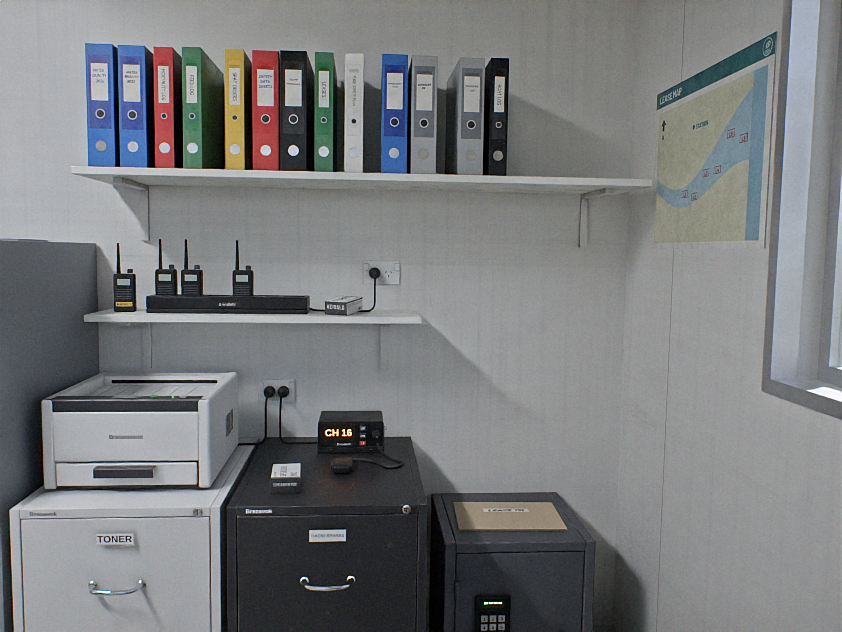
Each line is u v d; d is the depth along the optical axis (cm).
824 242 146.1
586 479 235.7
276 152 190.8
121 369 221.1
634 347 222.9
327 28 216.8
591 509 236.7
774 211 146.6
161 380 204.5
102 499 167.4
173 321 197.4
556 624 196.0
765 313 149.6
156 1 212.4
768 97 149.1
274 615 166.9
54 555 161.7
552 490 235.1
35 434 177.0
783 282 146.0
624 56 224.4
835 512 127.6
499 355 229.8
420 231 224.4
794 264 145.8
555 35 222.2
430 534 233.3
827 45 142.5
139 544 163.0
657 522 204.5
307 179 192.5
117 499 167.6
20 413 169.1
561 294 229.6
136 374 206.1
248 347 223.5
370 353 226.6
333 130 193.5
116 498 168.2
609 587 239.7
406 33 218.7
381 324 211.0
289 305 205.4
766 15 150.8
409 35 218.8
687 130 186.5
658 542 203.7
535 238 227.3
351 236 222.9
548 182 195.8
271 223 220.7
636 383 221.1
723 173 167.6
